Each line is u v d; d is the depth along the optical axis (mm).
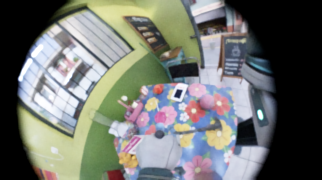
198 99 226
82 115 339
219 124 114
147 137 99
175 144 79
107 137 543
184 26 377
